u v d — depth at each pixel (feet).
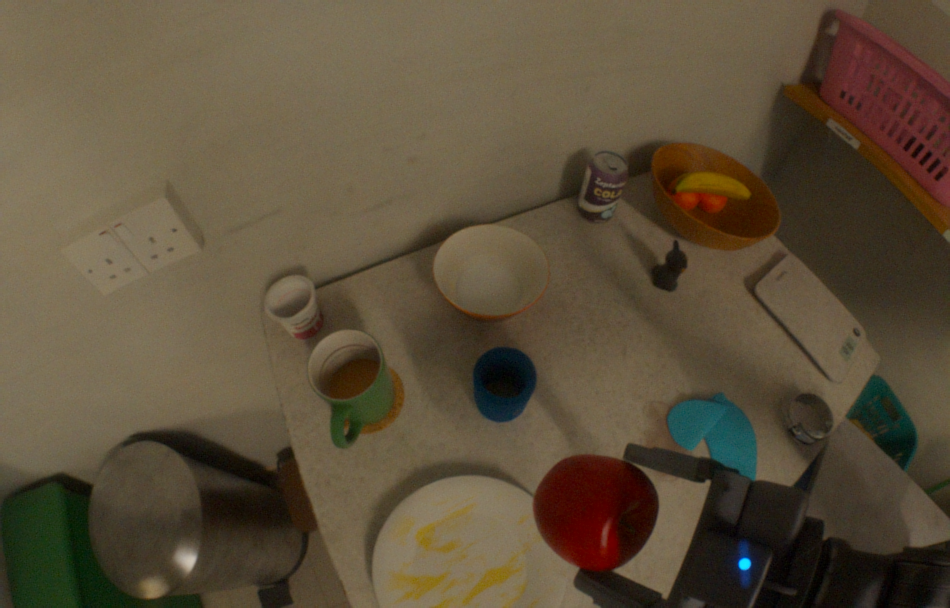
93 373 1.422
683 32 1.677
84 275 0.998
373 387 1.185
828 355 1.568
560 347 1.653
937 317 2.527
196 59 0.871
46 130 0.696
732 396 1.517
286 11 0.915
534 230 2.053
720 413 1.416
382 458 1.352
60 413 1.430
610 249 1.996
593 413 1.481
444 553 1.143
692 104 2.198
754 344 1.675
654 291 1.845
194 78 0.908
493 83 1.481
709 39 1.791
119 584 1.299
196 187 1.169
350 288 1.796
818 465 1.444
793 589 0.359
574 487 0.677
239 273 1.556
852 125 2.220
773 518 0.456
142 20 0.694
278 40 0.970
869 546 1.133
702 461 0.596
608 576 0.649
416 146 1.551
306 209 1.509
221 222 1.330
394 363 1.583
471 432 1.428
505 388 1.538
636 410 1.488
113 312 1.289
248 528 2.135
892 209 2.799
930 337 2.641
